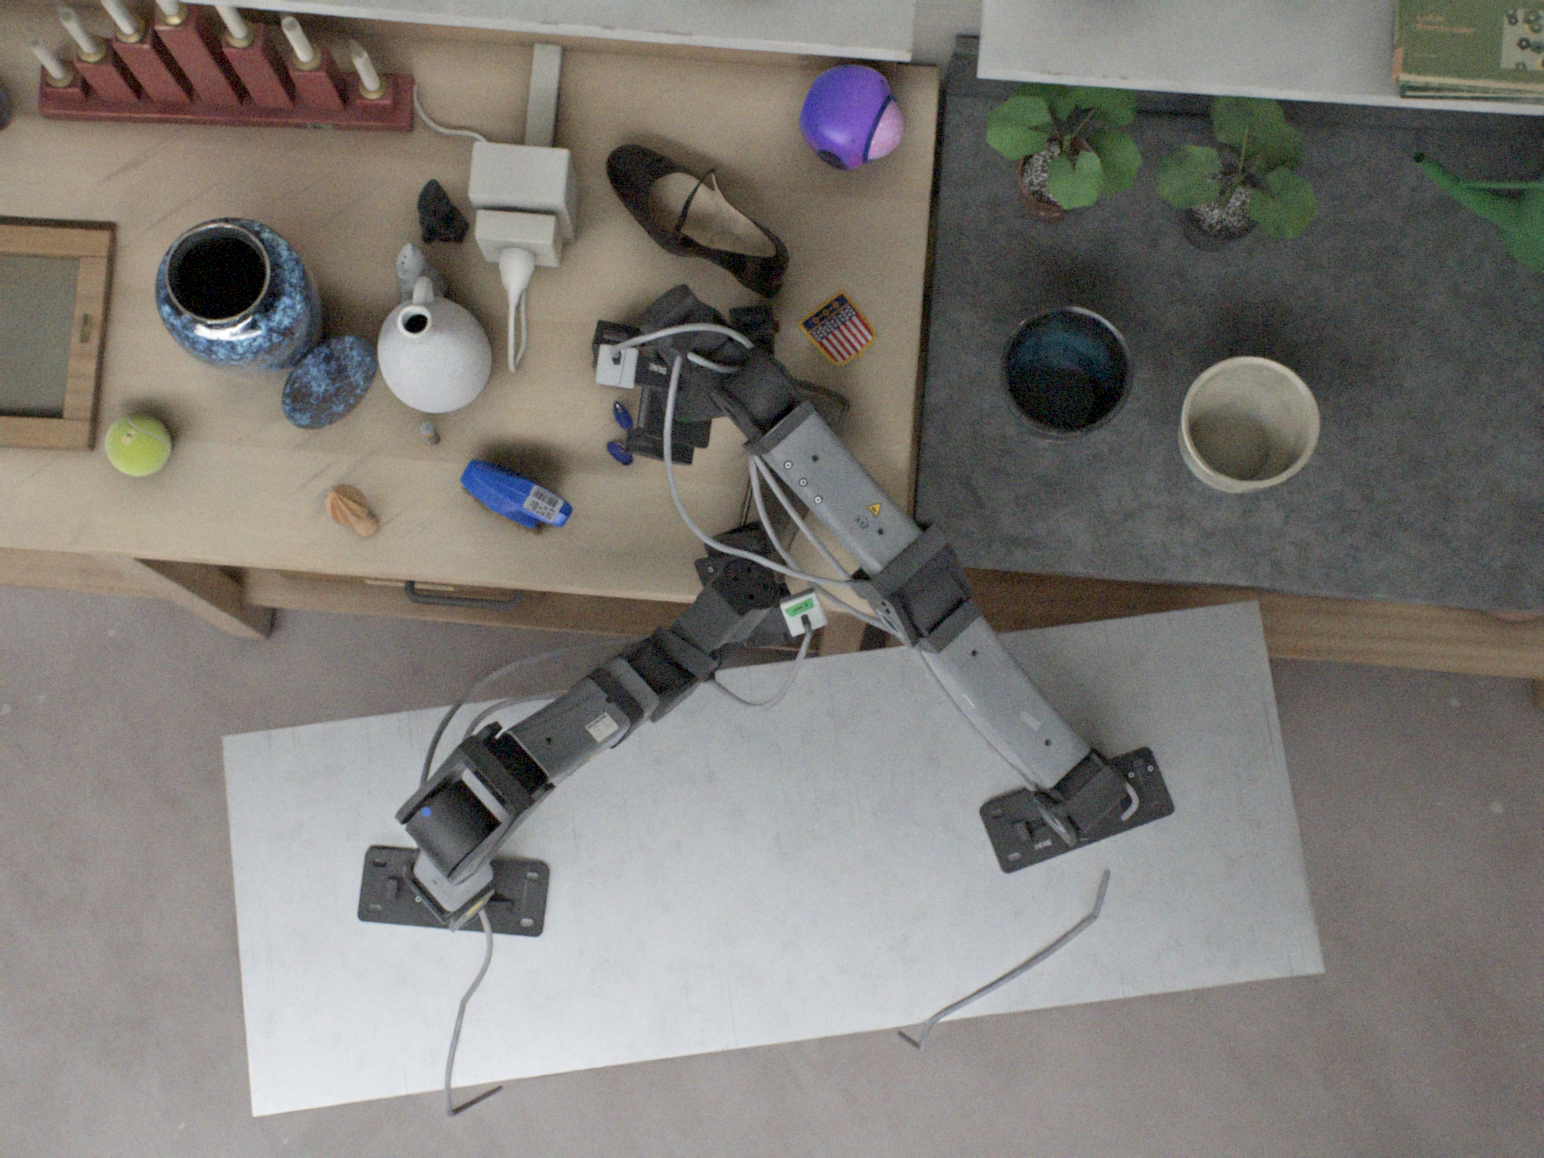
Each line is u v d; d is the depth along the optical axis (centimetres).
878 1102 303.2
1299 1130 302.0
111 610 316.6
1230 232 230.2
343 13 179.4
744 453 229.5
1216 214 230.4
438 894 204.5
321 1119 303.6
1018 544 231.6
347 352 223.3
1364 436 233.3
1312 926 220.3
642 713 194.8
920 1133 302.4
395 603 297.1
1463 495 232.0
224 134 236.4
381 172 235.5
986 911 220.9
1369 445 233.1
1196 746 223.6
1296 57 183.8
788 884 221.5
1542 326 235.2
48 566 298.5
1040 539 231.6
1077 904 220.9
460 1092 304.0
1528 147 238.7
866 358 231.2
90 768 312.5
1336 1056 303.7
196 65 223.8
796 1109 303.1
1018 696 206.7
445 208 224.8
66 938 308.4
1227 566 230.9
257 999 220.1
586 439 230.0
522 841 222.6
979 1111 302.8
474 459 229.7
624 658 197.7
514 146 222.2
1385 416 233.6
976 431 233.8
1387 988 305.3
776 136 235.7
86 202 235.2
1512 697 312.3
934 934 220.5
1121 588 291.3
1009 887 221.3
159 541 228.5
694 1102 303.4
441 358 218.5
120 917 308.8
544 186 221.4
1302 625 290.2
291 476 229.6
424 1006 219.8
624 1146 302.5
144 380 231.6
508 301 224.8
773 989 219.7
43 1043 305.9
